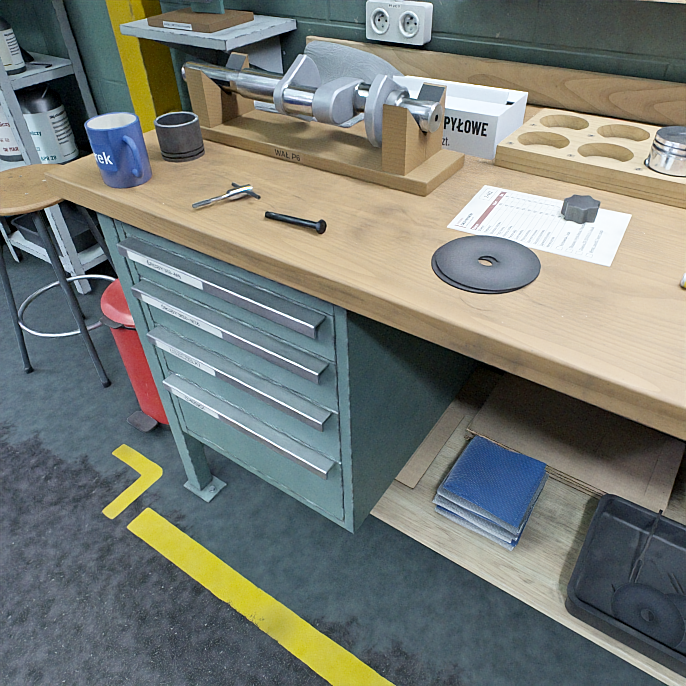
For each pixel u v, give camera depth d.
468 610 1.253
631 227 0.742
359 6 1.254
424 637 1.211
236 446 1.216
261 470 1.211
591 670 1.152
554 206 0.792
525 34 1.093
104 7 1.719
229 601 1.284
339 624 1.237
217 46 1.229
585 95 1.067
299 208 0.811
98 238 1.768
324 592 1.293
